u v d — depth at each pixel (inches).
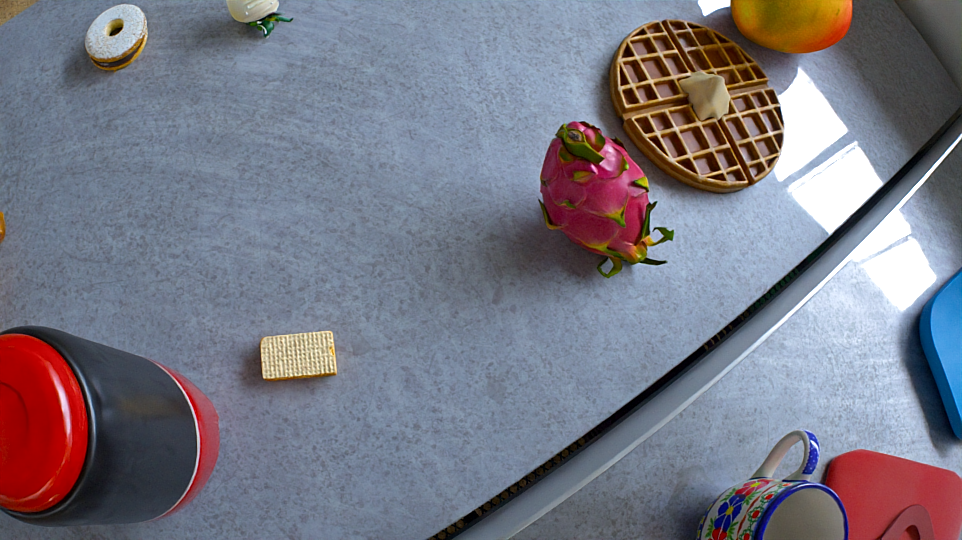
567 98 20.22
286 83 18.53
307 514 15.23
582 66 20.74
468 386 17.02
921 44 26.45
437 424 16.57
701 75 20.56
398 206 18.08
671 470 17.38
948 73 27.53
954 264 22.26
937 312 21.16
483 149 19.10
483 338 17.47
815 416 18.77
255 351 16.17
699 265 19.41
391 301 17.27
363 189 18.02
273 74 18.54
